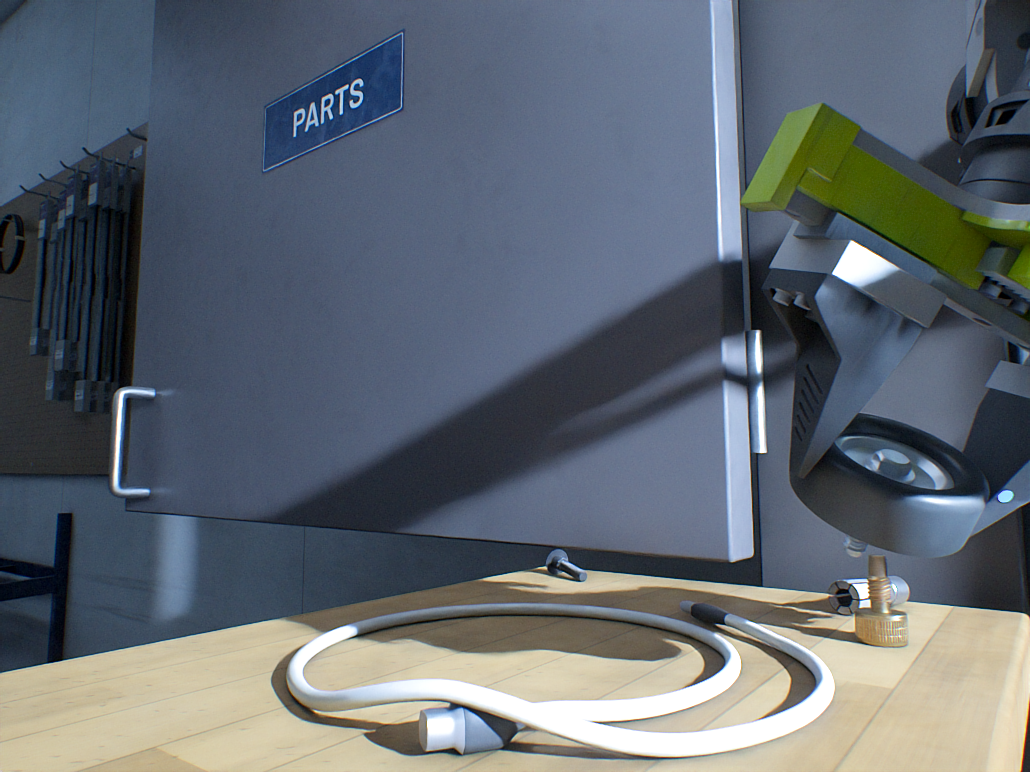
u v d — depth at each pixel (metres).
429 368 0.686
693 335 0.518
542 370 0.601
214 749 0.205
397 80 0.753
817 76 0.534
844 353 0.226
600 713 0.219
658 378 0.533
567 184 0.602
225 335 0.927
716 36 0.534
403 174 0.735
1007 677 0.275
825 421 0.236
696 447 0.509
